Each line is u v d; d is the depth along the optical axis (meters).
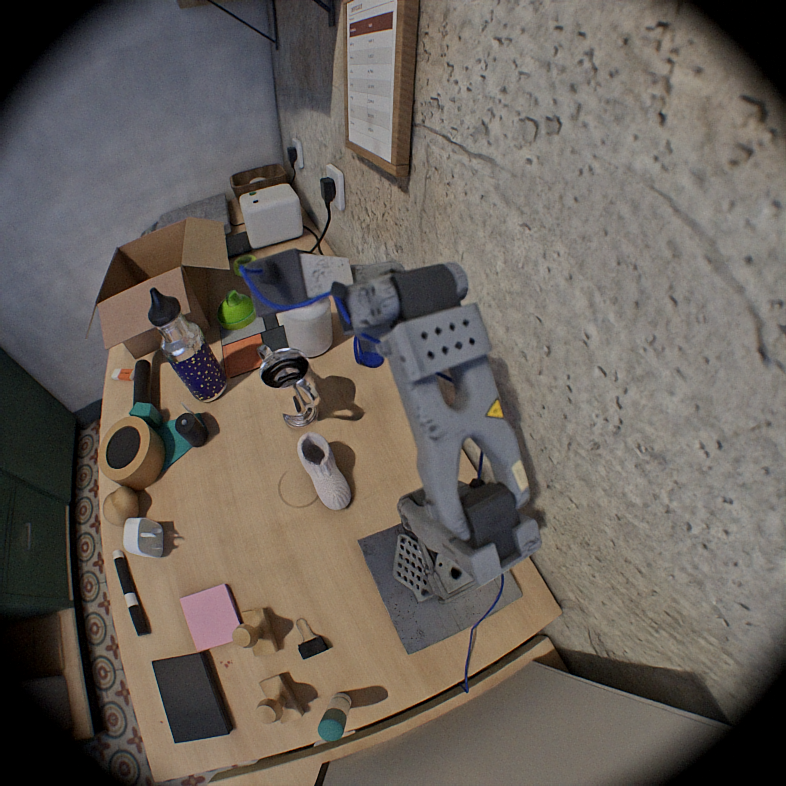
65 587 0.775
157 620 0.295
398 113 0.270
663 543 0.179
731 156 0.076
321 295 0.176
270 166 0.979
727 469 0.124
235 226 0.871
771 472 0.097
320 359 0.567
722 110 0.070
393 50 0.221
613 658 0.251
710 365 0.127
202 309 0.567
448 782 0.167
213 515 0.397
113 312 0.435
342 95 0.397
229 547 0.373
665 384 0.159
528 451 0.331
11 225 0.581
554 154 0.170
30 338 0.881
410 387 0.165
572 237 0.190
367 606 0.344
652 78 0.088
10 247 0.621
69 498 1.028
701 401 0.137
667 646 0.175
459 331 0.163
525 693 0.277
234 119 0.806
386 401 0.522
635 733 0.124
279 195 0.711
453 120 0.235
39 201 0.601
